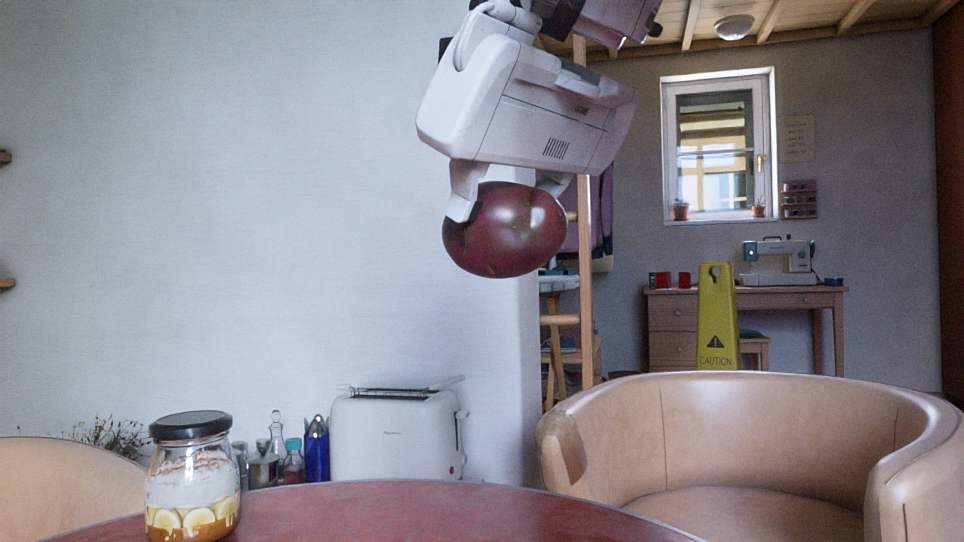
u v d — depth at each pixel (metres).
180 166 1.632
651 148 4.341
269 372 1.575
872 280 4.026
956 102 3.657
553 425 1.135
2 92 1.767
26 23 1.745
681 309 3.802
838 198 4.069
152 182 1.653
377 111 1.503
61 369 1.725
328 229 1.535
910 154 3.971
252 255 1.585
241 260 1.592
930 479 0.819
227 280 1.602
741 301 3.725
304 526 0.623
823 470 1.322
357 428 1.314
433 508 0.660
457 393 1.461
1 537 0.976
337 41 1.526
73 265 1.714
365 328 1.514
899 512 0.805
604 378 4.174
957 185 3.673
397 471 1.289
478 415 1.450
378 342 1.506
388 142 1.497
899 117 3.984
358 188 1.516
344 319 1.527
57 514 0.943
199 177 1.619
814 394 1.349
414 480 0.746
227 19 1.597
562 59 0.468
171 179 1.639
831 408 1.315
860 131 4.037
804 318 4.121
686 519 1.244
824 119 4.085
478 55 0.357
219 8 1.602
